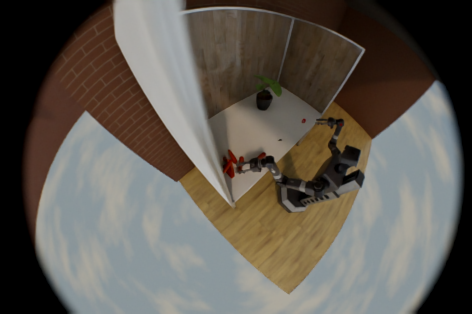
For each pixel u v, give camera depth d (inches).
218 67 30.99
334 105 107.84
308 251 59.70
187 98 3.48
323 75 37.53
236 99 50.53
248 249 60.34
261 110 51.03
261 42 30.17
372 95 66.25
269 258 58.68
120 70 13.50
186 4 9.11
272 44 33.30
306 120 50.70
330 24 34.45
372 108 75.07
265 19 20.88
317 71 38.14
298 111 52.51
